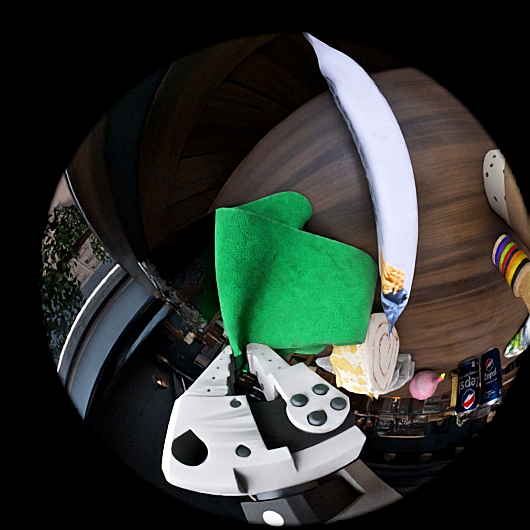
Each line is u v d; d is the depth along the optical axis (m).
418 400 1.406
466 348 0.083
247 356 0.093
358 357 0.089
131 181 0.052
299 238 0.100
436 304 0.091
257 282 0.091
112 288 0.273
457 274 0.062
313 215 0.103
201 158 0.108
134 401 0.782
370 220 0.084
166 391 2.115
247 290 0.084
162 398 1.672
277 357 0.081
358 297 0.082
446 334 0.099
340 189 0.080
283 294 0.100
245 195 0.113
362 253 0.097
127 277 0.360
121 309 0.320
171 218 0.179
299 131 0.059
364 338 0.075
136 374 1.550
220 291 0.077
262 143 0.073
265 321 0.099
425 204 0.055
